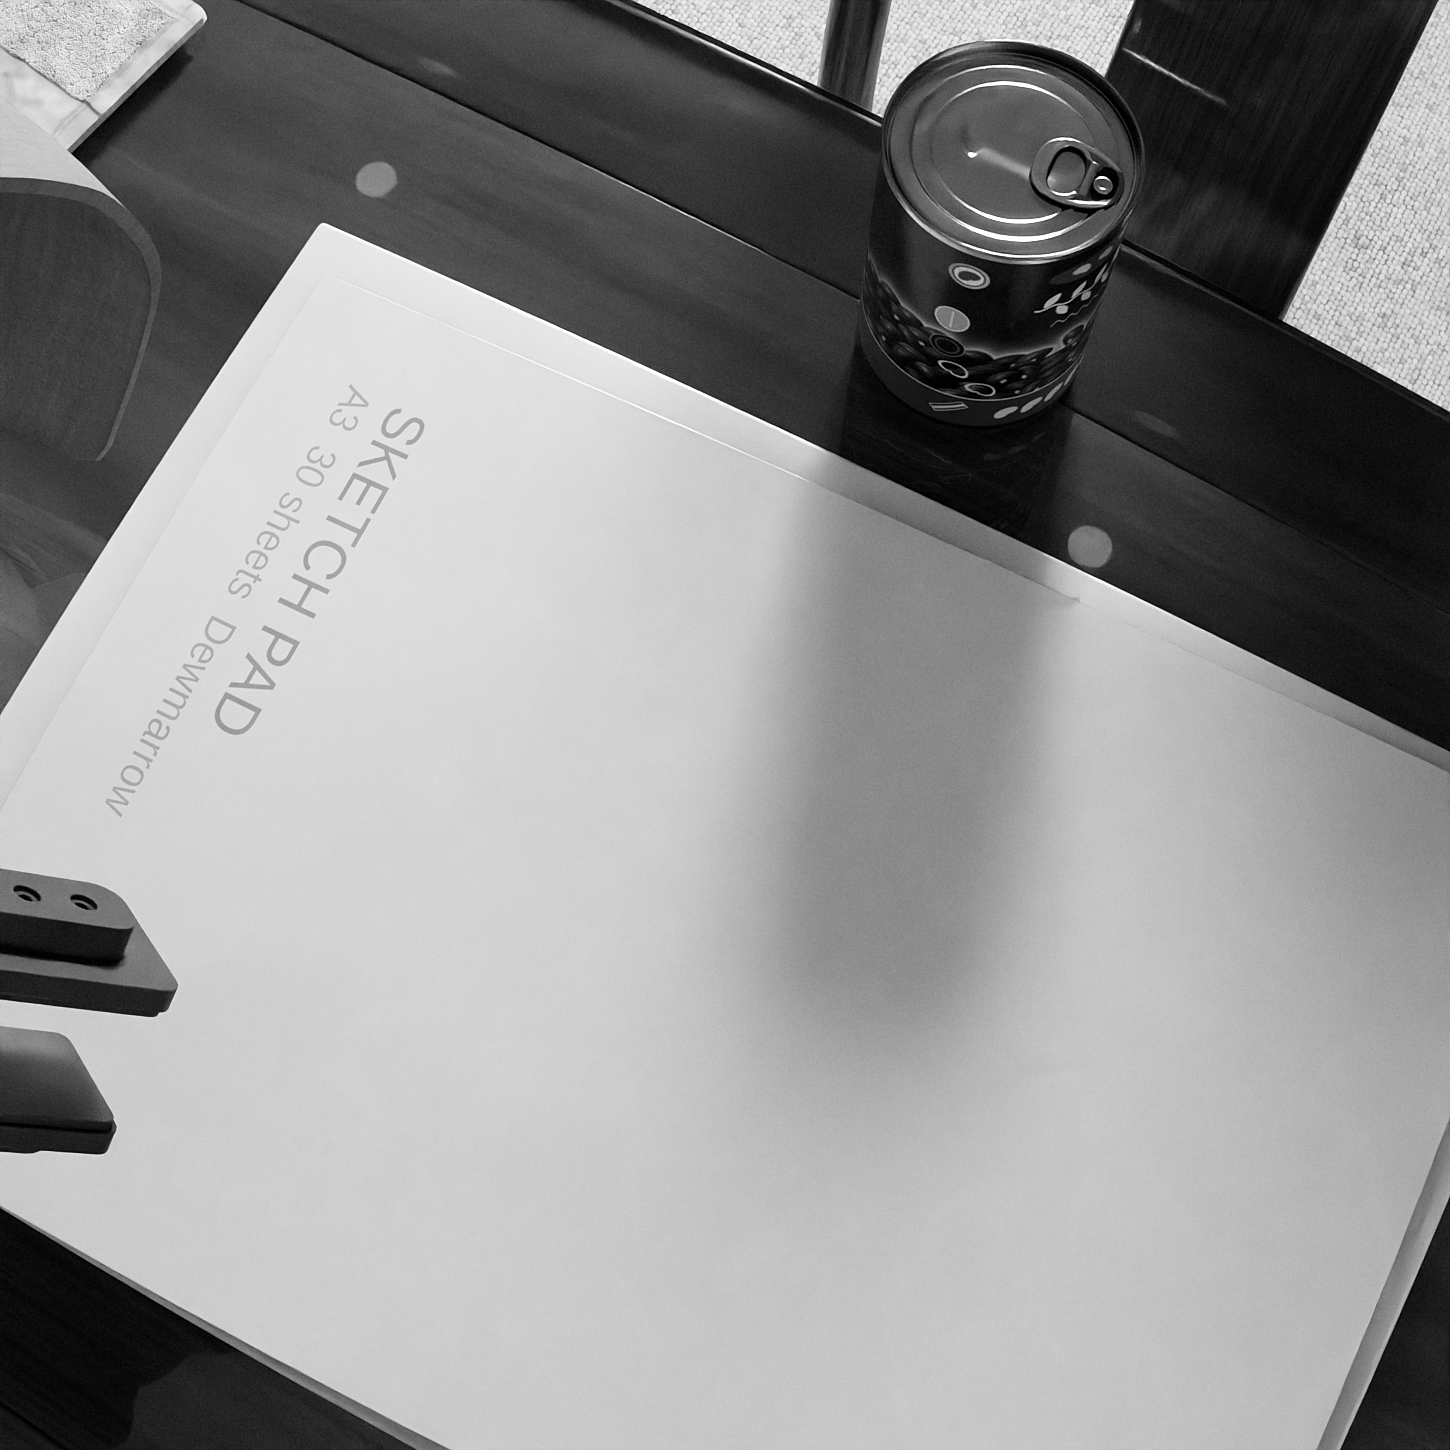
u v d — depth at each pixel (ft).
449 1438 1.802
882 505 2.126
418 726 2.011
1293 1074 1.916
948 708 2.024
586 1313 1.840
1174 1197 1.879
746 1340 1.835
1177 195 2.608
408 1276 1.848
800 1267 1.856
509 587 2.057
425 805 1.987
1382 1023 1.932
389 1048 1.913
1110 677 2.037
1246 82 2.421
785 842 1.980
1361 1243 1.866
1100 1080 1.913
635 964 1.942
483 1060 1.911
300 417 2.113
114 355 1.695
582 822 1.984
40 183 1.464
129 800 1.983
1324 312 4.300
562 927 1.952
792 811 1.990
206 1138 1.883
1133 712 2.026
